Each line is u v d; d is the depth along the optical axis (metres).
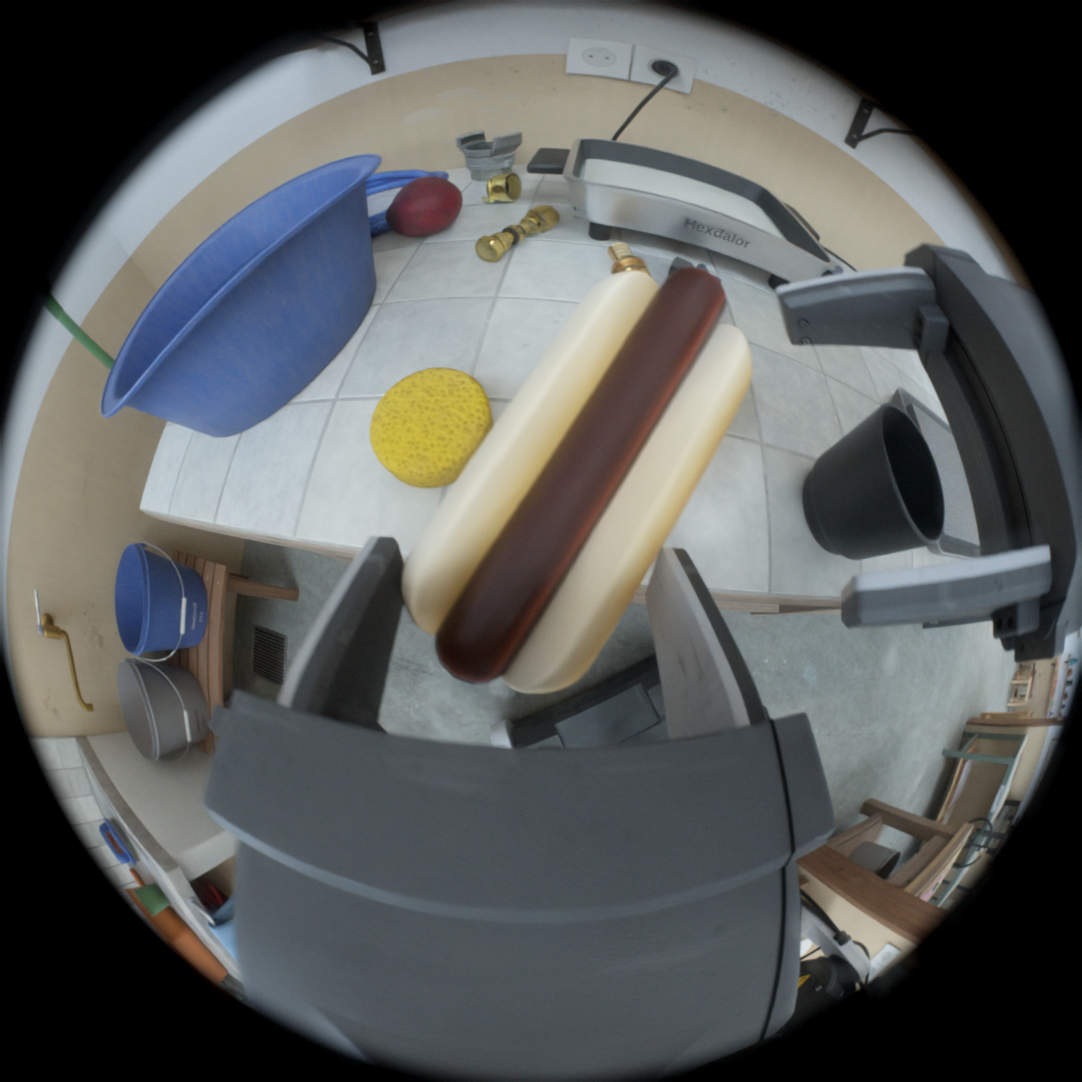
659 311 0.087
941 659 0.966
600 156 0.252
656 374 0.091
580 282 0.235
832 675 0.990
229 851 0.286
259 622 1.009
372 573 0.081
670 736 0.078
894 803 0.779
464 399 0.177
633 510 0.094
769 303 0.244
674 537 0.191
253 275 0.097
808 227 0.203
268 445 0.203
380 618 0.082
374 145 0.232
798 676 0.995
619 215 0.204
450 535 0.089
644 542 0.091
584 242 0.251
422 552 0.090
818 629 1.031
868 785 0.847
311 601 1.034
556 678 0.086
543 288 0.233
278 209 0.155
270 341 0.146
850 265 0.299
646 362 0.090
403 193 0.194
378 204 0.289
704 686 0.065
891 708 0.935
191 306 0.161
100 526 0.338
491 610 0.088
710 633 0.069
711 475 0.200
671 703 0.081
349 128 0.174
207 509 0.192
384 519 0.192
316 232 0.112
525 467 0.098
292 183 0.134
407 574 0.089
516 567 0.091
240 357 0.135
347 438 0.203
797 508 0.197
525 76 0.131
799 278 0.205
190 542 0.759
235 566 1.016
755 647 1.022
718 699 0.059
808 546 0.192
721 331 0.090
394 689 0.984
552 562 0.092
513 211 0.267
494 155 0.247
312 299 0.152
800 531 0.194
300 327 0.161
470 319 0.224
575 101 0.181
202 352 0.106
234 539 1.003
